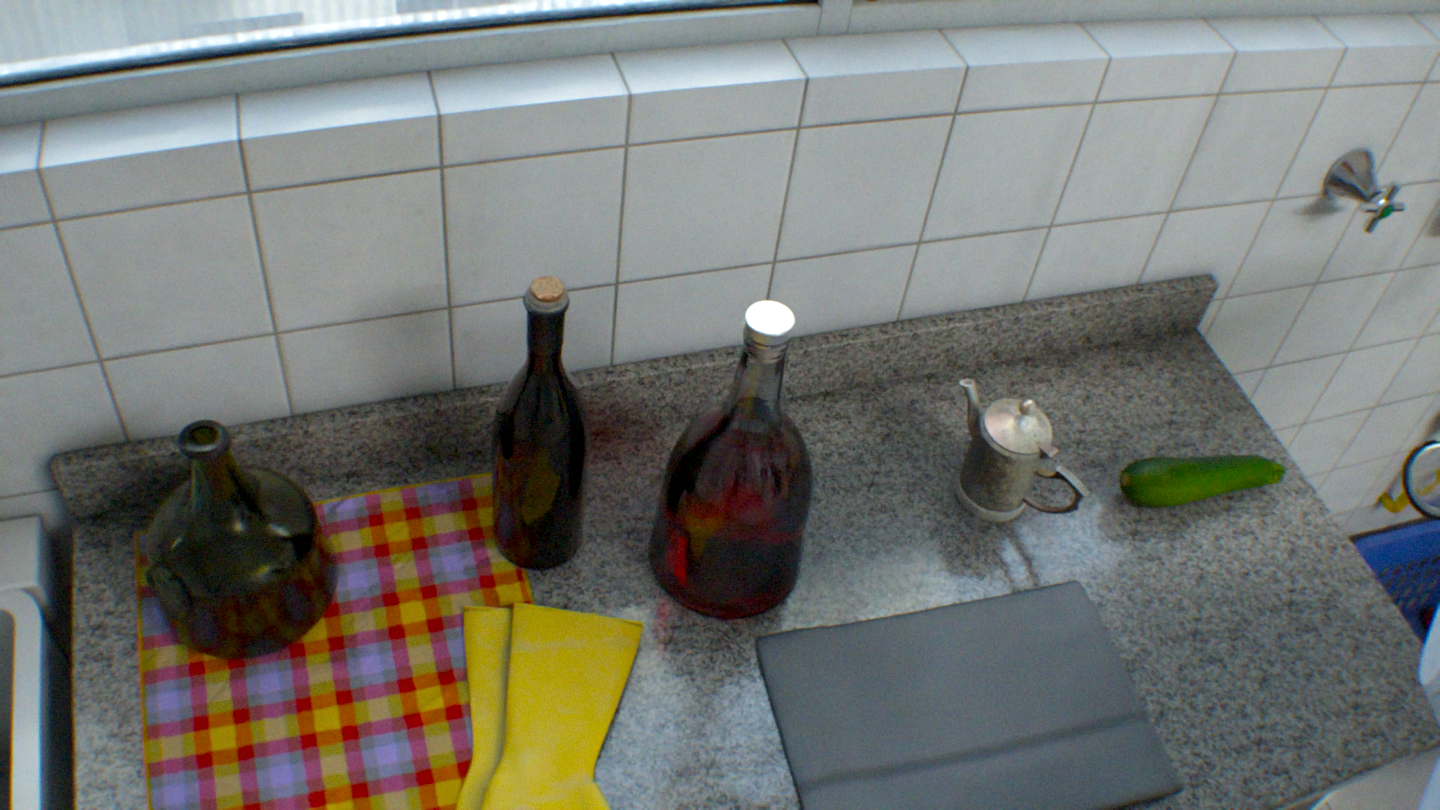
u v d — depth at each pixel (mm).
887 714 1033
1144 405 1323
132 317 969
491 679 1015
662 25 1000
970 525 1187
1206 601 1151
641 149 1012
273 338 1034
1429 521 2207
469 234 1021
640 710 1019
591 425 1209
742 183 1073
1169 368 1367
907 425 1267
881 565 1145
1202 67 1137
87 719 951
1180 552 1189
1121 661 1091
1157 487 1183
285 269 986
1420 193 1405
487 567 1098
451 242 1021
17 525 1074
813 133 1056
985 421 1143
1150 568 1172
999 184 1171
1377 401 1763
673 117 998
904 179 1128
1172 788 1006
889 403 1285
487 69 973
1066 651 1090
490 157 971
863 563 1144
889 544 1162
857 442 1244
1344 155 1304
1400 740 1061
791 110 1030
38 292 920
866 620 1098
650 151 1017
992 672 1071
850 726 1020
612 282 1111
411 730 983
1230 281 1409
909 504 1197
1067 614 1117
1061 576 1156
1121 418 1305
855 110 1051
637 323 1159
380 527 1114
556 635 1039
